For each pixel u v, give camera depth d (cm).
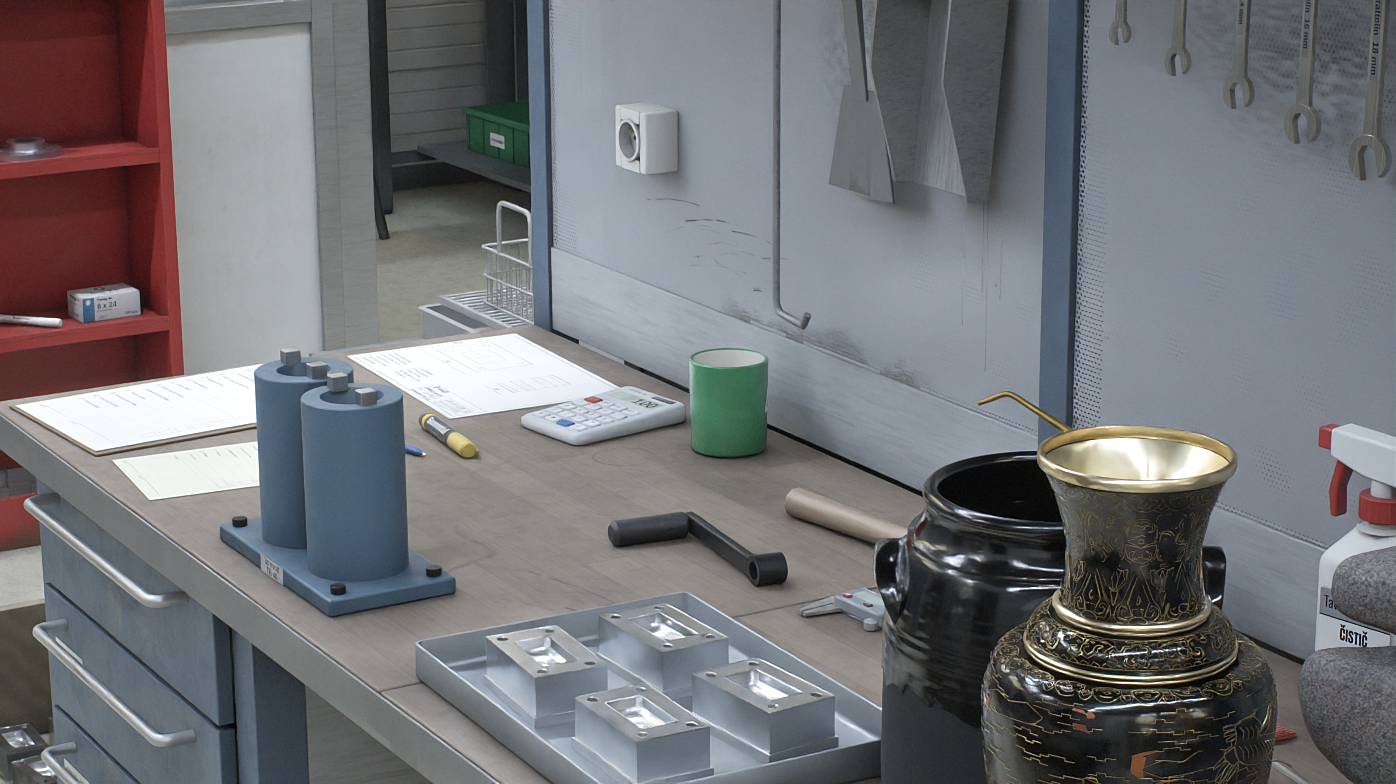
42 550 313.6
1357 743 186.8
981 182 258.6
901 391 281.7
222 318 578.4
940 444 277.2
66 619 309.6
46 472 299.2
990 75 256.5
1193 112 240.2
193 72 563.7
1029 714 162.5
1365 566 185.1
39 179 550.8
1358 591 184.9
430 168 872.2
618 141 314.9
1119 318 251.5
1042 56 256.6
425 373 324.8
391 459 251.2
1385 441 213.9
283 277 583.1
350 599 248.6
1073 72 250.9
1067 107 252.3
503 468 290.0
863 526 265.0
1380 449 213.5
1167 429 168.5
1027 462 207.9
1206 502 161.3
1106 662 161.7
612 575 258.4
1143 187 246.2
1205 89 237.6
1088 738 160.4
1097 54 250.0
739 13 298.3
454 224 821.4
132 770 297.3
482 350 334.4
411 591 251.4
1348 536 216.8
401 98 862.6
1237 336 238.5
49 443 299.6
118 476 288.3
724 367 289.9
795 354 297.5
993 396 247.3
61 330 539.4
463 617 248.1
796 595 252.9
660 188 317.6
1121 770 160.3
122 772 300.4
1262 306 235.3
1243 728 161.6
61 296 558.2
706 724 212.6
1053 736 161.4
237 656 270.4
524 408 311.0
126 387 318.7
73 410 310.0
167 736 277.9
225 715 273.1
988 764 167.5
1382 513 213.9
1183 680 161.7
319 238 584.7
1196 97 254.6
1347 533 230.4
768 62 294.8
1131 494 159.3
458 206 845.3
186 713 280.3
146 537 274.7
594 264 332.5
